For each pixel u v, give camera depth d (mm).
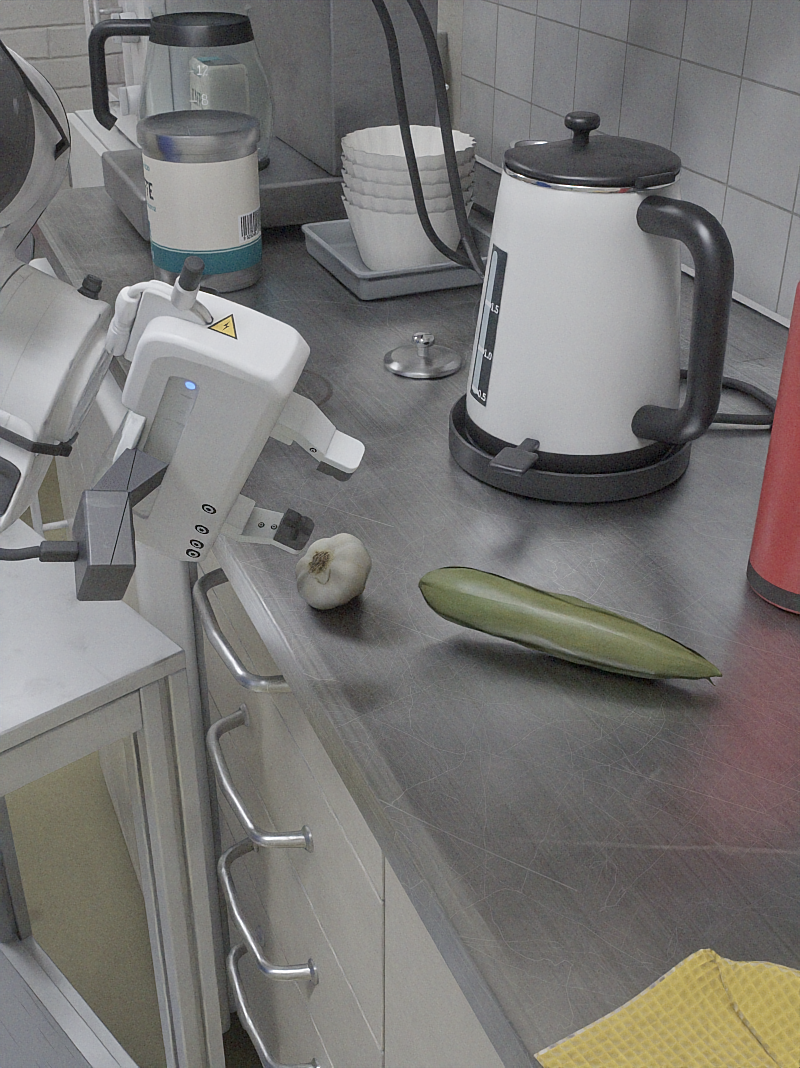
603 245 810
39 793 1947
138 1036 1568
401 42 1354
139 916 1736
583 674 707
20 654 917
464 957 542
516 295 845
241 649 1041
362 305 1214
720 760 645
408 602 769
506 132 1605
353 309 1204
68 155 649
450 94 1751
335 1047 1002
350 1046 953
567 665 714
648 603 770
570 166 804
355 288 1227
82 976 1647
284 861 1045
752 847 592
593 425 860
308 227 1337
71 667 904
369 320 1179
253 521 715
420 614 758
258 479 905
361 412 1004
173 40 1328
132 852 1722
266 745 1023
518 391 866
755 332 1161
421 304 1217
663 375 869
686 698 689
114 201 1472
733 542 834
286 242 1382
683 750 652
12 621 953
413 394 1035
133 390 614
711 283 771
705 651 727
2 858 1457
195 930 1060
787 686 699
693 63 1227
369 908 825
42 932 1710
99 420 1199
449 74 1741
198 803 999
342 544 751
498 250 852
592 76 1397
